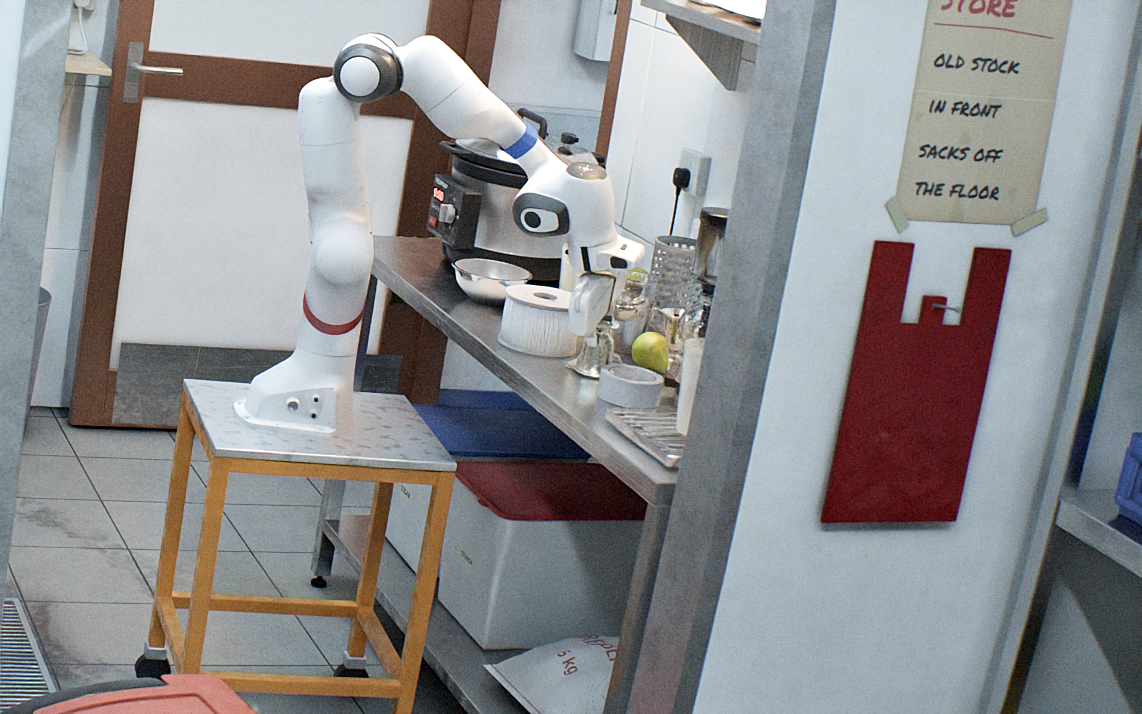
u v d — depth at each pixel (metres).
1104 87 2.234
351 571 4.640
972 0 2.161
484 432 4.272
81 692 2.778
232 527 4.829
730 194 3.970
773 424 2.222
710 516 2.242
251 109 5.325
